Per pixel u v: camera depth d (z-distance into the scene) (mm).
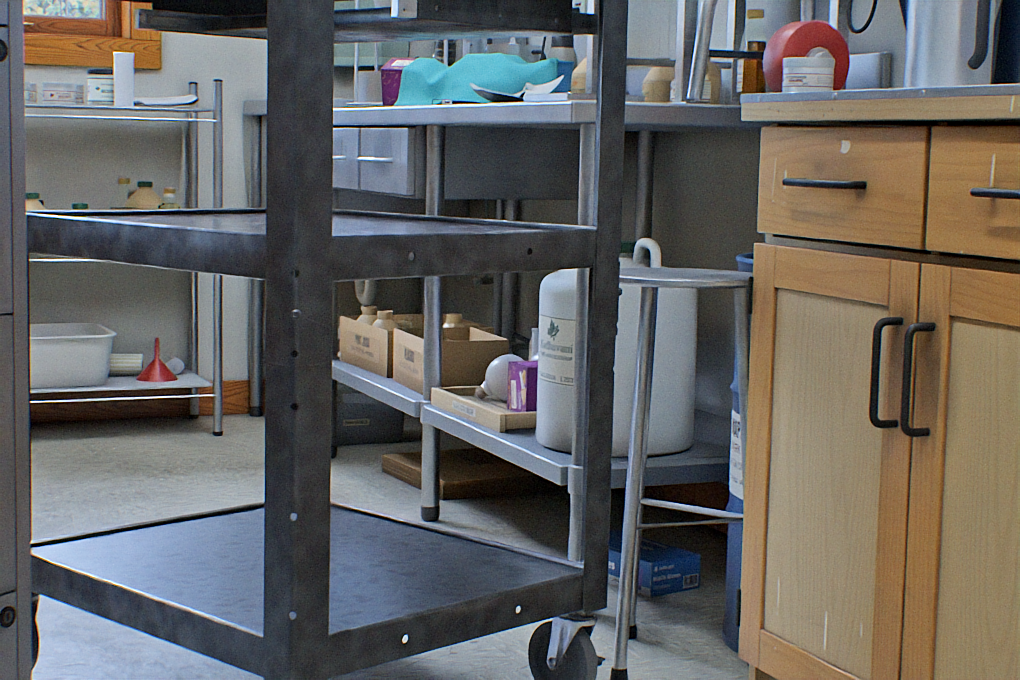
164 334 4783
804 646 2197
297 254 1926
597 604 2377
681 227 3672
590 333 2309
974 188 1791
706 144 3561
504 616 2245
